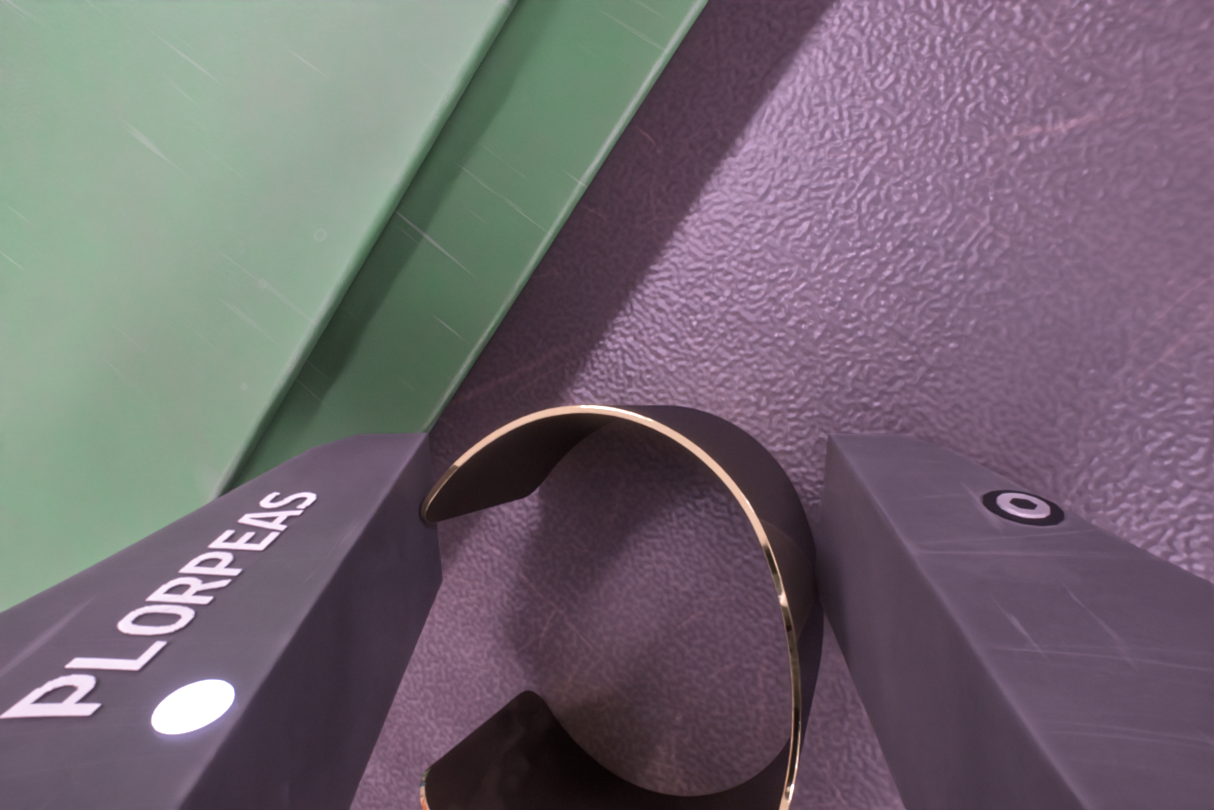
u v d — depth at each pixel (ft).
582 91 0.424
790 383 0.393
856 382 0.381
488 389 0.458
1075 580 0.230
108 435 0.366
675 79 0.414
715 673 0.409
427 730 0.476
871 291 0.378
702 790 0.412
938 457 0.317
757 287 0.399
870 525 0.284
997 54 0.357
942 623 0.219
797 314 0.391
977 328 0.361
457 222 0.454
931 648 0.227
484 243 0.447
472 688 0.464
